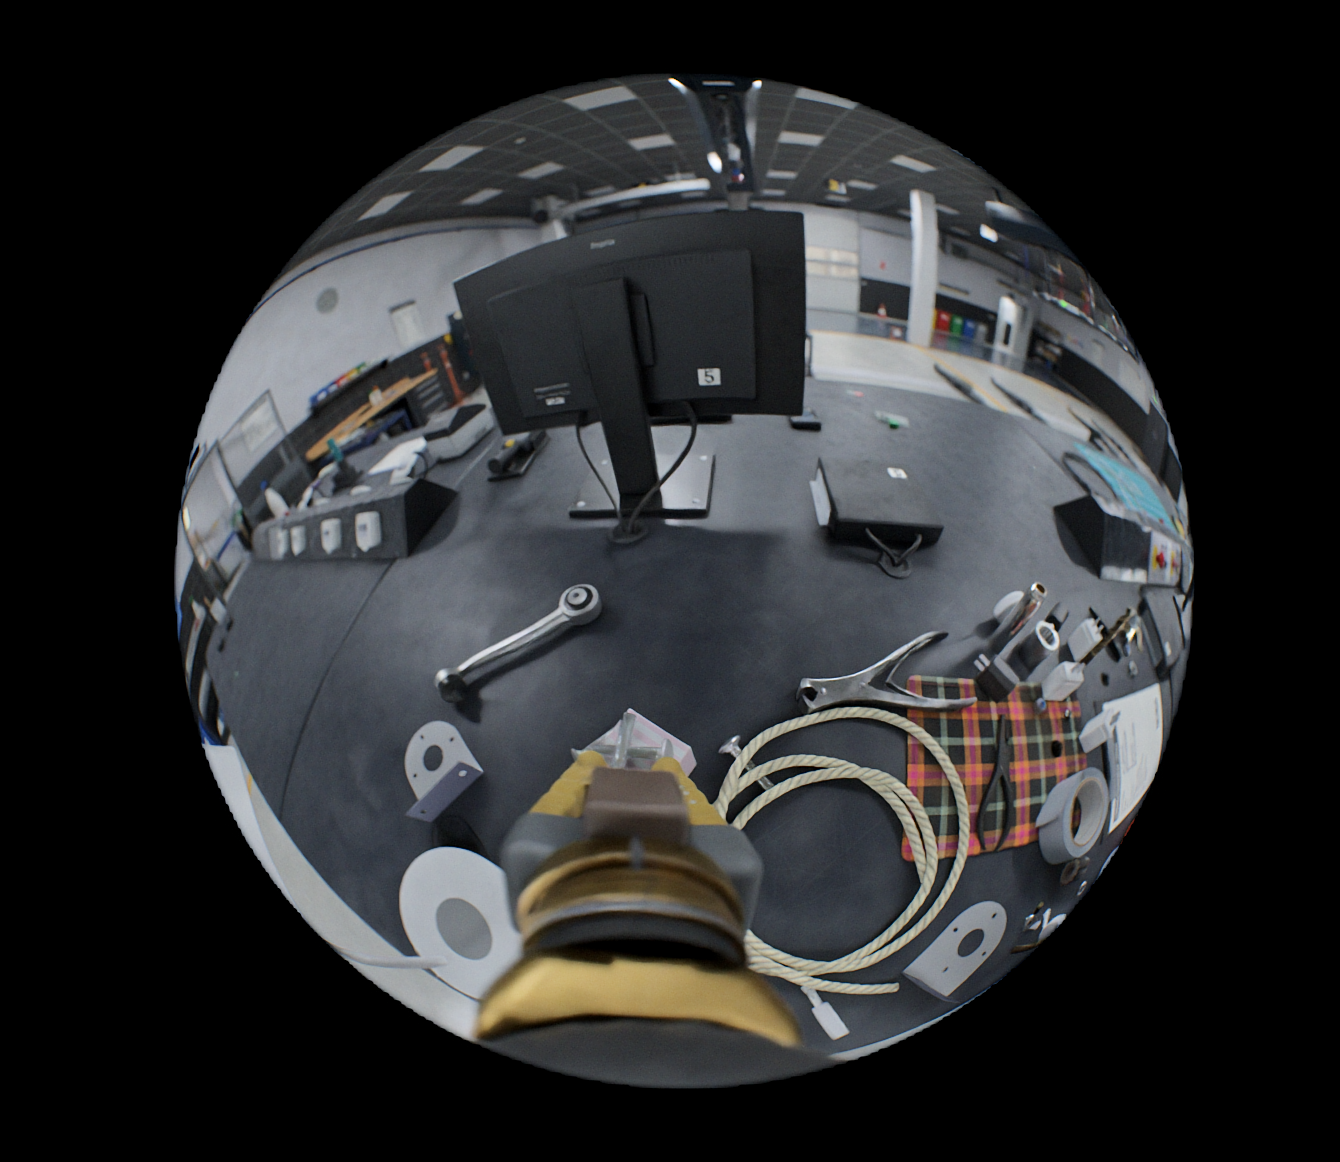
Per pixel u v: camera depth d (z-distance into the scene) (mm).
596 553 537
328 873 189
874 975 147
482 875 233
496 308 394
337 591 571
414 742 345
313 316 1824
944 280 6937
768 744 328
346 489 1001
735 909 78
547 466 751
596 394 473
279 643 483
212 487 2295
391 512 593
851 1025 103
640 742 282
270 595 627
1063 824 150
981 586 414
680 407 537
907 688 340
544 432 827
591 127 1587
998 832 207
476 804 299
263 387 1517
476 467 821
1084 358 4605
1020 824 201
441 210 2649
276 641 489
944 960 128
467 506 692
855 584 447
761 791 298
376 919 169
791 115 1284
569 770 190
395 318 3286
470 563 560
